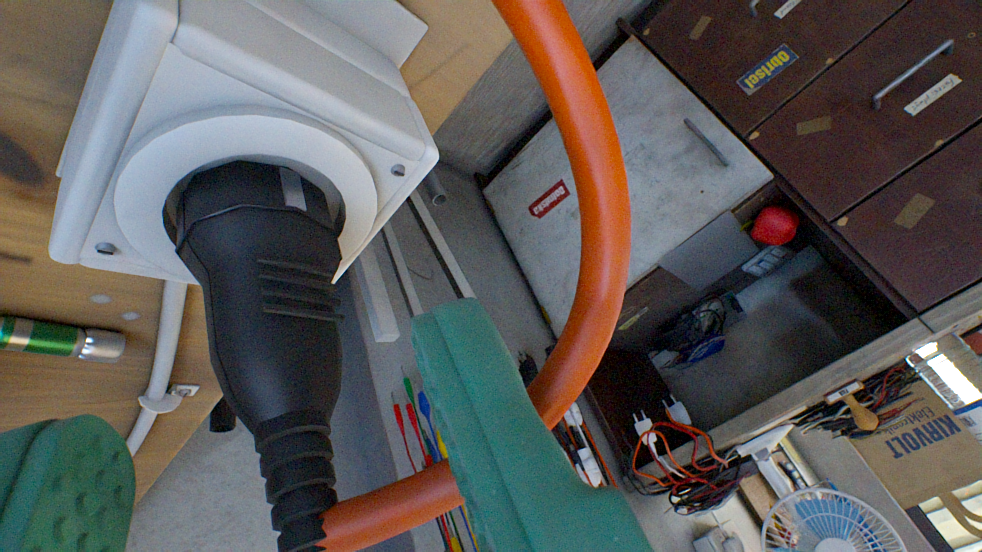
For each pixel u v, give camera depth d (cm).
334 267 11.3
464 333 6.5
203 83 8.9
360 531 7.5
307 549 7.2
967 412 74.3
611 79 111.8
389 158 12.0
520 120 130.9
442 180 123.9
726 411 127.9
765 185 87.1
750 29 91.8
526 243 120.1
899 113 73.8
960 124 68.6
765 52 89.2
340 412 26.1
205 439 44.9
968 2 70.4
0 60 11.2
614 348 127.9
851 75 79.1
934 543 192.1
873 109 76.1
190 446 43.6
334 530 7.4
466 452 5.2
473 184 137.9
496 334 6.6
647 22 115.1
